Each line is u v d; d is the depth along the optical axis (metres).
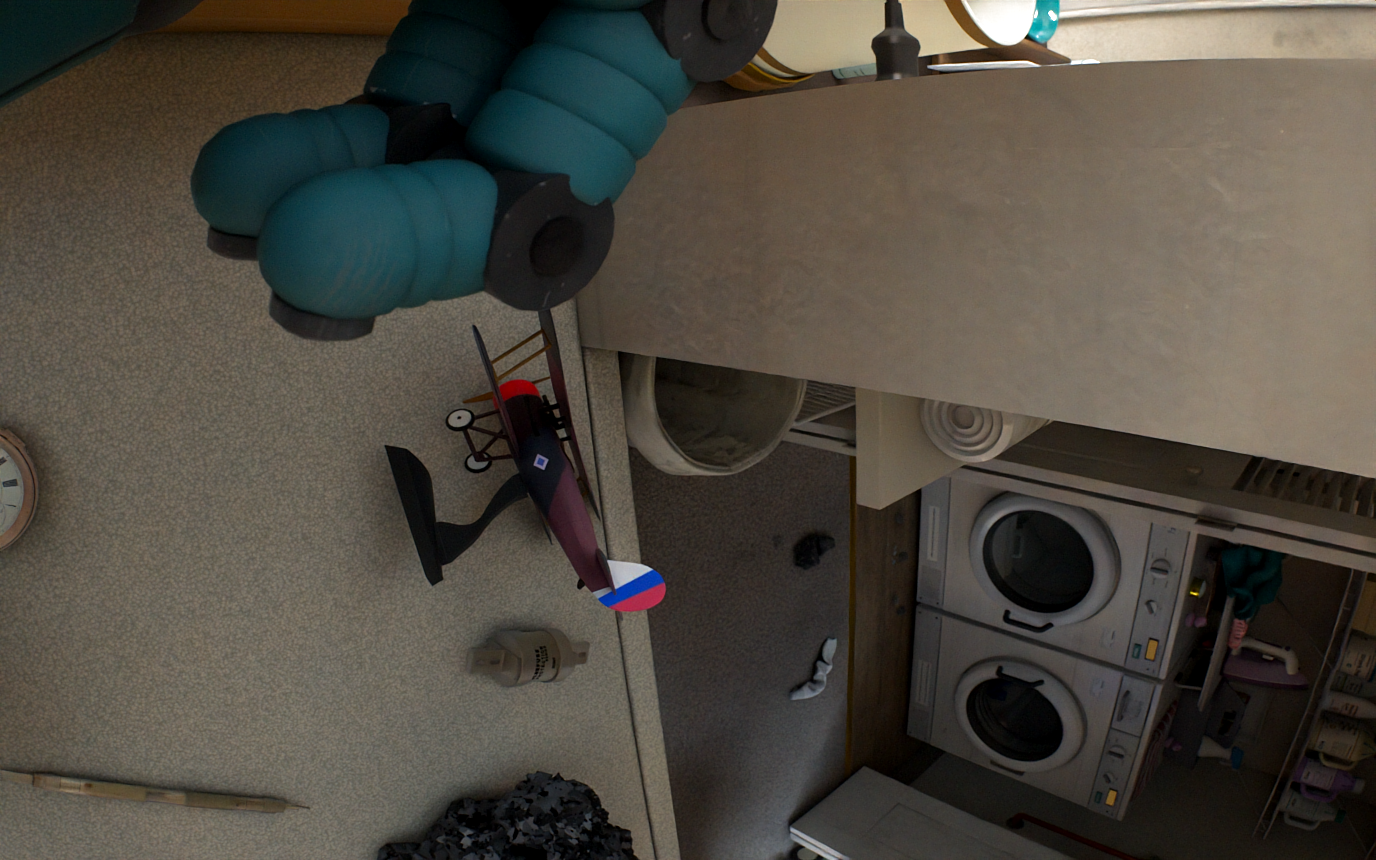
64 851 0.242
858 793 2.469
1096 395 0.217
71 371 0.232
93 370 0.238
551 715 0.414
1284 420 0.180
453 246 0.054
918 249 0.245
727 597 1.937
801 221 0.274
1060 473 1.431
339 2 0.231
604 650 0.432
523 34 0.063
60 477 0.235
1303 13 1.098
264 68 0.255
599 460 0.406
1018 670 2.295
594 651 0.427
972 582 2.388
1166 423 0.204
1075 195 0.204
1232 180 0.173
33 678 0.233
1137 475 1.378
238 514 0.285
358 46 0.278
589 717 0.433
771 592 2.053
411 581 0.344
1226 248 0.179
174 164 0.242
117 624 0.256
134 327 0.245
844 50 0.484
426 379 0.332
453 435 0.346
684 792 1.982
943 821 2.295
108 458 0.246
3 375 0.215
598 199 0.061
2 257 0.208
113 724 0.257
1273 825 2.214
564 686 0.417
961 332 0.243
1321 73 0.148
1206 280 0.185
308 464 0.302
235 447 0.280
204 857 0.287
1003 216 0.222
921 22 0.429
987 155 0.219
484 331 0.346
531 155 0.057
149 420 0.255
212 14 0.219
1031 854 2.101
